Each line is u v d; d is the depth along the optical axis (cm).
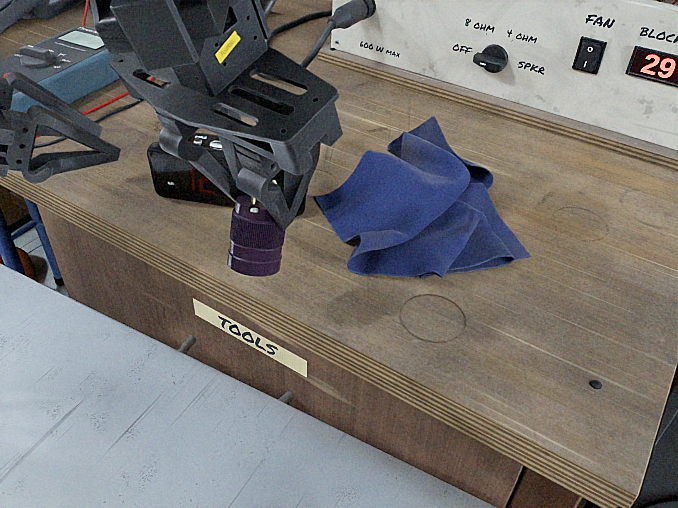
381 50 83.0
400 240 55.6
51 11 28.1
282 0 105.8
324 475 47.9
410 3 77.2
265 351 63.0
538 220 61.2
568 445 42.2
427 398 46.2
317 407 63.4
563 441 42.4
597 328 50.5
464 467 54.8
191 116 32.3
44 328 58.3
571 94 72.2
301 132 30.0
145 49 28.4
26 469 47.5
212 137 59.8
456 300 52.4
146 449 49.1
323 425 51.3
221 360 69.6
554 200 63.9
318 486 47.2
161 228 58.4
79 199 61.5
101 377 54.3
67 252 76.9
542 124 74.2
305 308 51.2
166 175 59.5
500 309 51.8
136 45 28.3
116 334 58.0
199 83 32.5
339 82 82.8
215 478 47.5
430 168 63.5
